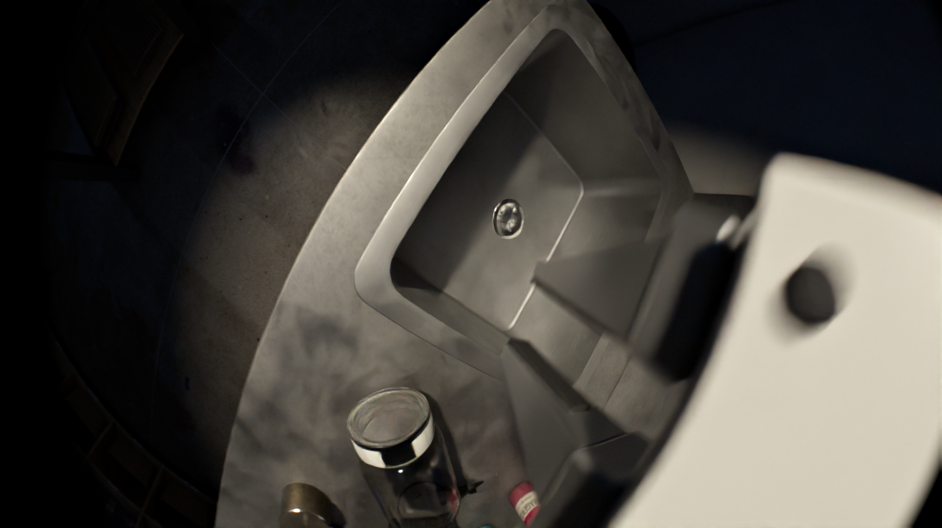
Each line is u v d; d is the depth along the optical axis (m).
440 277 0.580
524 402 0.069
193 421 0.627
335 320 0.275
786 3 0.556
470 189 0.594
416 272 0.553
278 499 0.225
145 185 0.497
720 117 0.662
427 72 0.299
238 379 0.794
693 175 0.660
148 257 0.528
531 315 0.653
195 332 0.679
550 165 0.690
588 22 0.412
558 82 0.498
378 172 0.287
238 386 0.792
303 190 0.929
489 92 0.338
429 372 0.337
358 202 0.279
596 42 0.424
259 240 0.846
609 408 0.517
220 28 0.601
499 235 0.638
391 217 0.297
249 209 0.813
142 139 0.455
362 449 0.215
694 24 0.990
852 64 0.299
